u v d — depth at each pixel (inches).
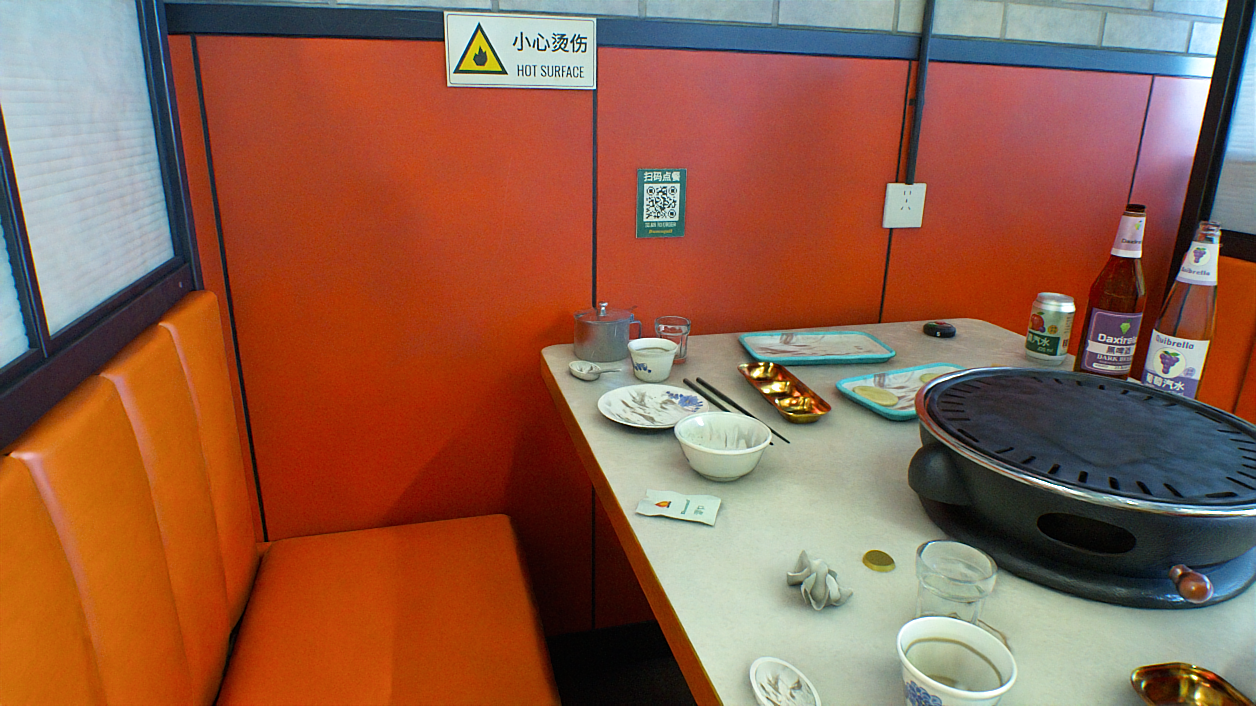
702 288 54.77
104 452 26.15
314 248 46.80
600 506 58.04
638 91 49.24
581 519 57.94
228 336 46.99
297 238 46.35
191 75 42.16
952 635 20.97
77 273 29.55
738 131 51.89
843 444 36.97
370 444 51.62
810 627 23.76
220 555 38.40
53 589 21.61
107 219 32.76
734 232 54.11
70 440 24.27
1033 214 60.69
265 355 47.95
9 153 24.11
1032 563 26.11
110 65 34.03
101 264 31.87
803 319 57.83
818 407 40.15
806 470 34.23
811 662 22.22
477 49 45.66
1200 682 20.58
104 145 32.87
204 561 35.38
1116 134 60.55
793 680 21.17
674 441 37.00
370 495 52.74
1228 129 58.76
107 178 32.99
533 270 51.00
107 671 25.44
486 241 49.56
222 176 44.17
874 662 22.24
